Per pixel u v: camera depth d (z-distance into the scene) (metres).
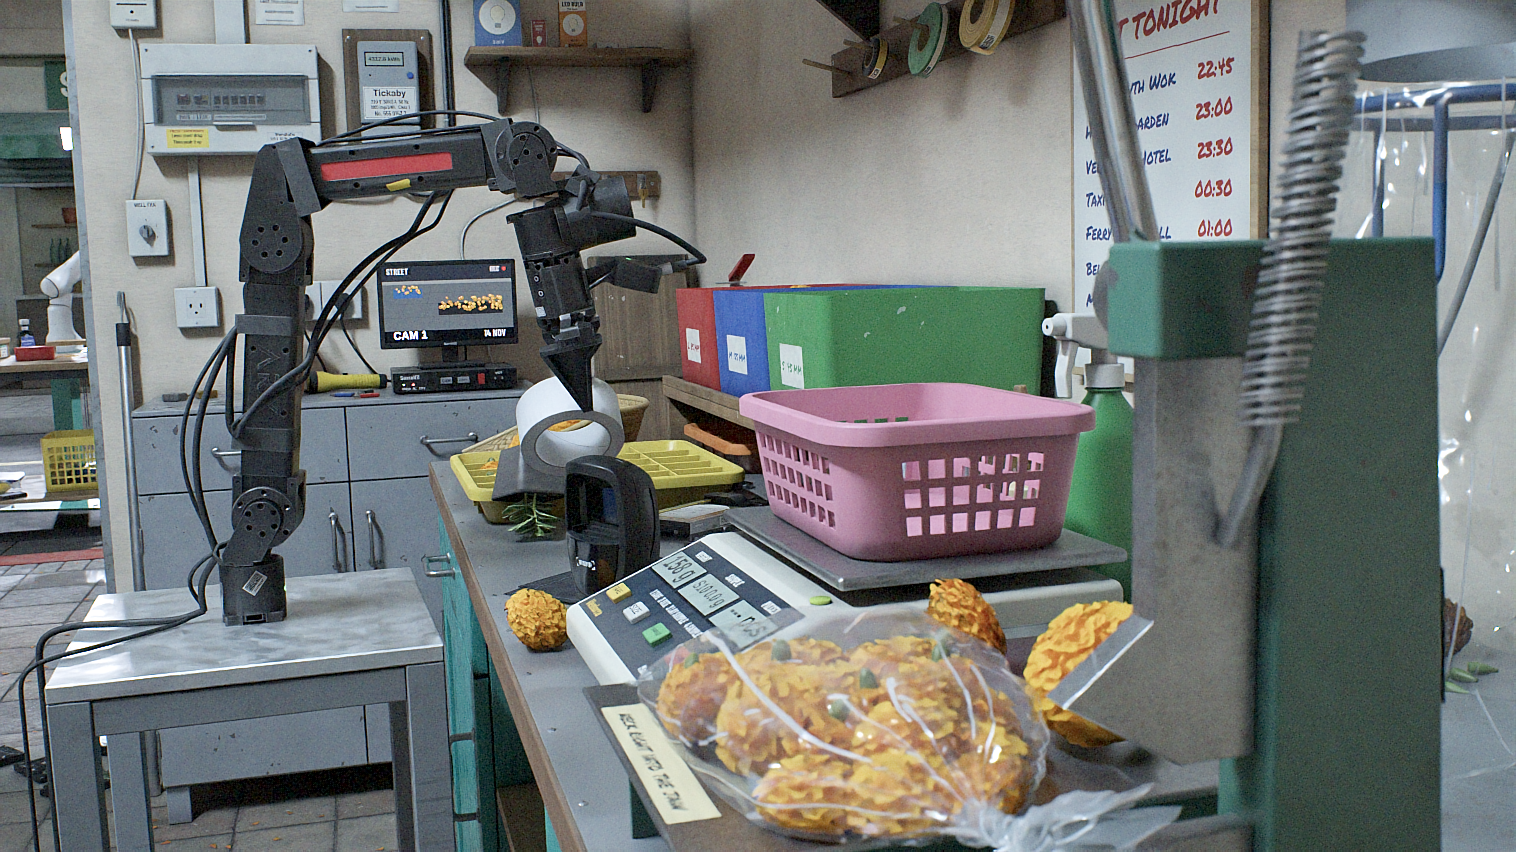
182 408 2.736
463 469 1.751
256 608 1.320
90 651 1.237
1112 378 1.124
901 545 0.861
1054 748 0.606
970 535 0.874
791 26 2.518
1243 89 1.236
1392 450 0.463
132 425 2.697
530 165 1.312
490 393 2.891
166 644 1.256
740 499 1.612
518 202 3.191
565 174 3.200
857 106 2.218
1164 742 0.459
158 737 2.764
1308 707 0.463
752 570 0.948
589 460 1.108
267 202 1.271
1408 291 0.458
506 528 1.586
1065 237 1.595
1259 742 0.468
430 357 3.170
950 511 0.865
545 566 1.379
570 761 0.831
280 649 1.231
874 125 2.151
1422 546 0.470
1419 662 0.475
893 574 0.837
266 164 1.267
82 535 6.046
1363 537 0.463
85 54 2.900
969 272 1.851
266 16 2.993
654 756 0.609
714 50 3.048
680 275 3.232
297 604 1.399
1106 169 0.462
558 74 3.187
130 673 1.165
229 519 2.766
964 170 1.846
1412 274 0.458
